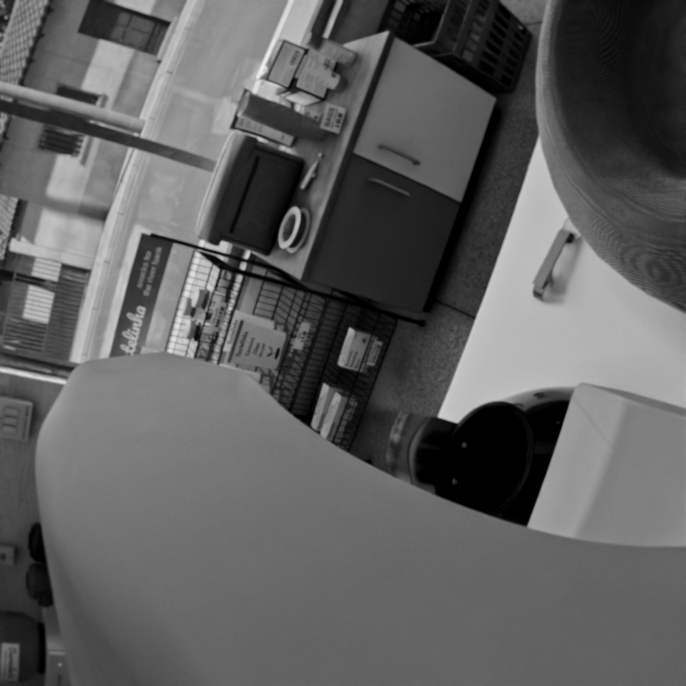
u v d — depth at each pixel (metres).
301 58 1.491
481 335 0.541
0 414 1.566
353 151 1.408
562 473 0.111
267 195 1.559
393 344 1.895
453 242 1.722
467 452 0.367
